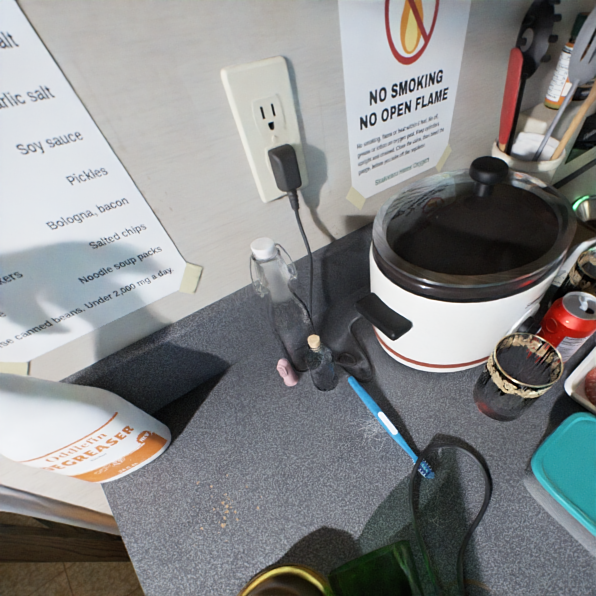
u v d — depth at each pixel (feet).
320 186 1.298
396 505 1.184
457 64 1.359
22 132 0.705
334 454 1.292
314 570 1.059
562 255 1.124
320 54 0.996
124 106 0.785
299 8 0.889
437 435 1.337
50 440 0.934
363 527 1.143
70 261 0.908
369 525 1.146
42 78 0.677
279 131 1.042
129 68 0.751
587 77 1.520
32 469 1.186
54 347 1.022
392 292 1.138
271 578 1.035
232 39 0.838
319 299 1.653
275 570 1.064
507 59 1.538
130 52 0.736
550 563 1.081
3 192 0.742
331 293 1.687
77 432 0.966
